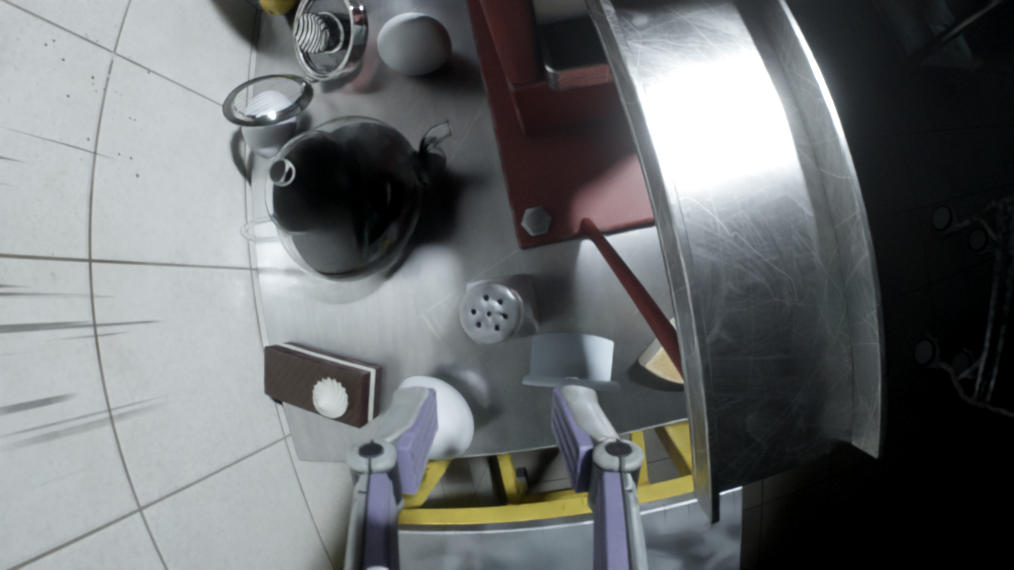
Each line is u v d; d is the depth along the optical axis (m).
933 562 0.788
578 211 0.312
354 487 0.074
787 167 0.119
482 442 0.333
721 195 0.123
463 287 0.339
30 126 0.123
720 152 0.123
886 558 0.857
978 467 0.780
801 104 0.115
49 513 0.100
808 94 0.108
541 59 0.211
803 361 0.116
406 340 0.346
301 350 0.342
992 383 0.605
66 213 0.160
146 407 0.209
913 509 0.852
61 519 0.106
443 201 0.344
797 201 0.118
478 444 0.334
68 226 0.162
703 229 0.124
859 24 0.946
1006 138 0.782
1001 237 0.608
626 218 0.306
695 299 0.107
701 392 0.107
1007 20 0.716
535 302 0.303
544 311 0.328
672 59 0.126
